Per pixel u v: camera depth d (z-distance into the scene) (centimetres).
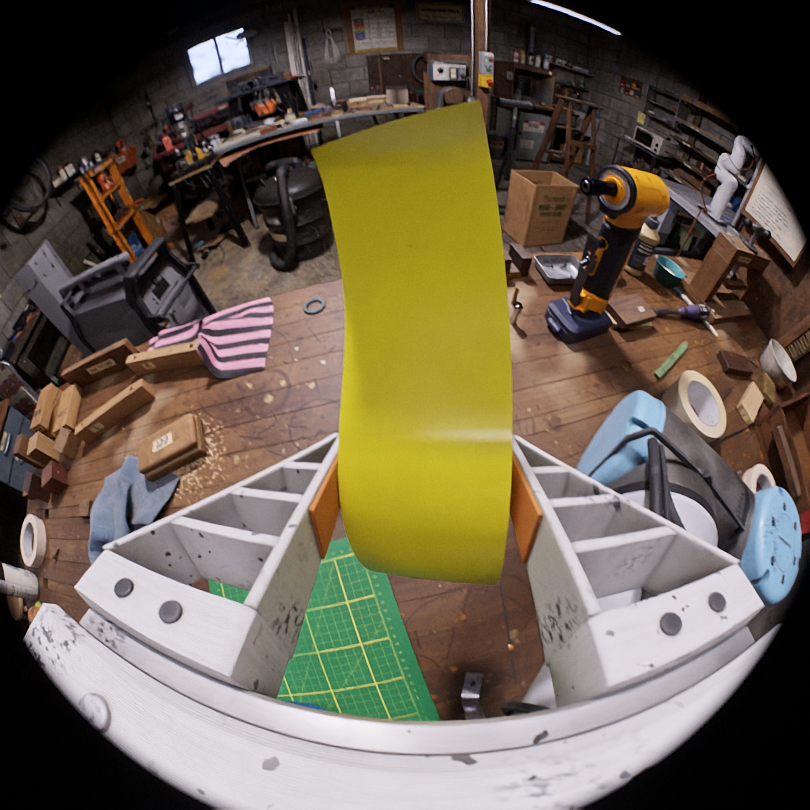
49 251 66.8
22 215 81.4
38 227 105.8
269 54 170.5
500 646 25.6
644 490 12.2
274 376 43.8
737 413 35.0
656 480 10.3
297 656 25.7
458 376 7.4
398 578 30.2
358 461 7.9
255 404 41.7
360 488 7.8
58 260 75.4
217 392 43.2
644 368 40.9
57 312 83.1
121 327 88.9
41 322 108.0
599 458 17.1
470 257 6.9
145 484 35.9
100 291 87.0
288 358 45.2
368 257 7.7
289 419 40.2
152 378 46.1
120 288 83.5
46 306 76.2
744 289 41.9
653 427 13.0
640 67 125.1
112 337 93.6
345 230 7.5
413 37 183.7
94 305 82.1
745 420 33.7
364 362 8.2
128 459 36.3
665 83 113.8
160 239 81.7
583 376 40.7
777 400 34.8
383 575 30.2
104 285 88.9
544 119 247.1
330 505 7.4
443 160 5.9
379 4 135.0
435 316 7.5
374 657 25.7
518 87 238.2
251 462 37.5
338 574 30.4
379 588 29.5
